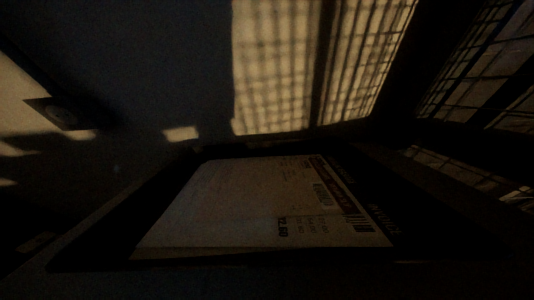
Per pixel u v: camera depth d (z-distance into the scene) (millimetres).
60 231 647
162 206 194
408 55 250
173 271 125
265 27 223
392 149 318
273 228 149
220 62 254
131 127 346
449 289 100
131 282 120
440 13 214
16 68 257
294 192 196
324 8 209
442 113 330
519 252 117
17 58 215
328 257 120
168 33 226
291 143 296
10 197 564
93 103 278
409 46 241
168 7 206
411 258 85
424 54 226
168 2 203
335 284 108
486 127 187
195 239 145
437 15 215
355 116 332
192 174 270
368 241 130
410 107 258
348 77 274
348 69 264
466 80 280
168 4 204
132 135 363
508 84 185
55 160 422
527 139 153
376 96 300
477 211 154
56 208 632
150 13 210
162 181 209
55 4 203
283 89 288
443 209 117
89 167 445
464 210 156
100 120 286
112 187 523
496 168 205
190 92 290
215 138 372
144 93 290
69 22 216
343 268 117
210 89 286
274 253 129
